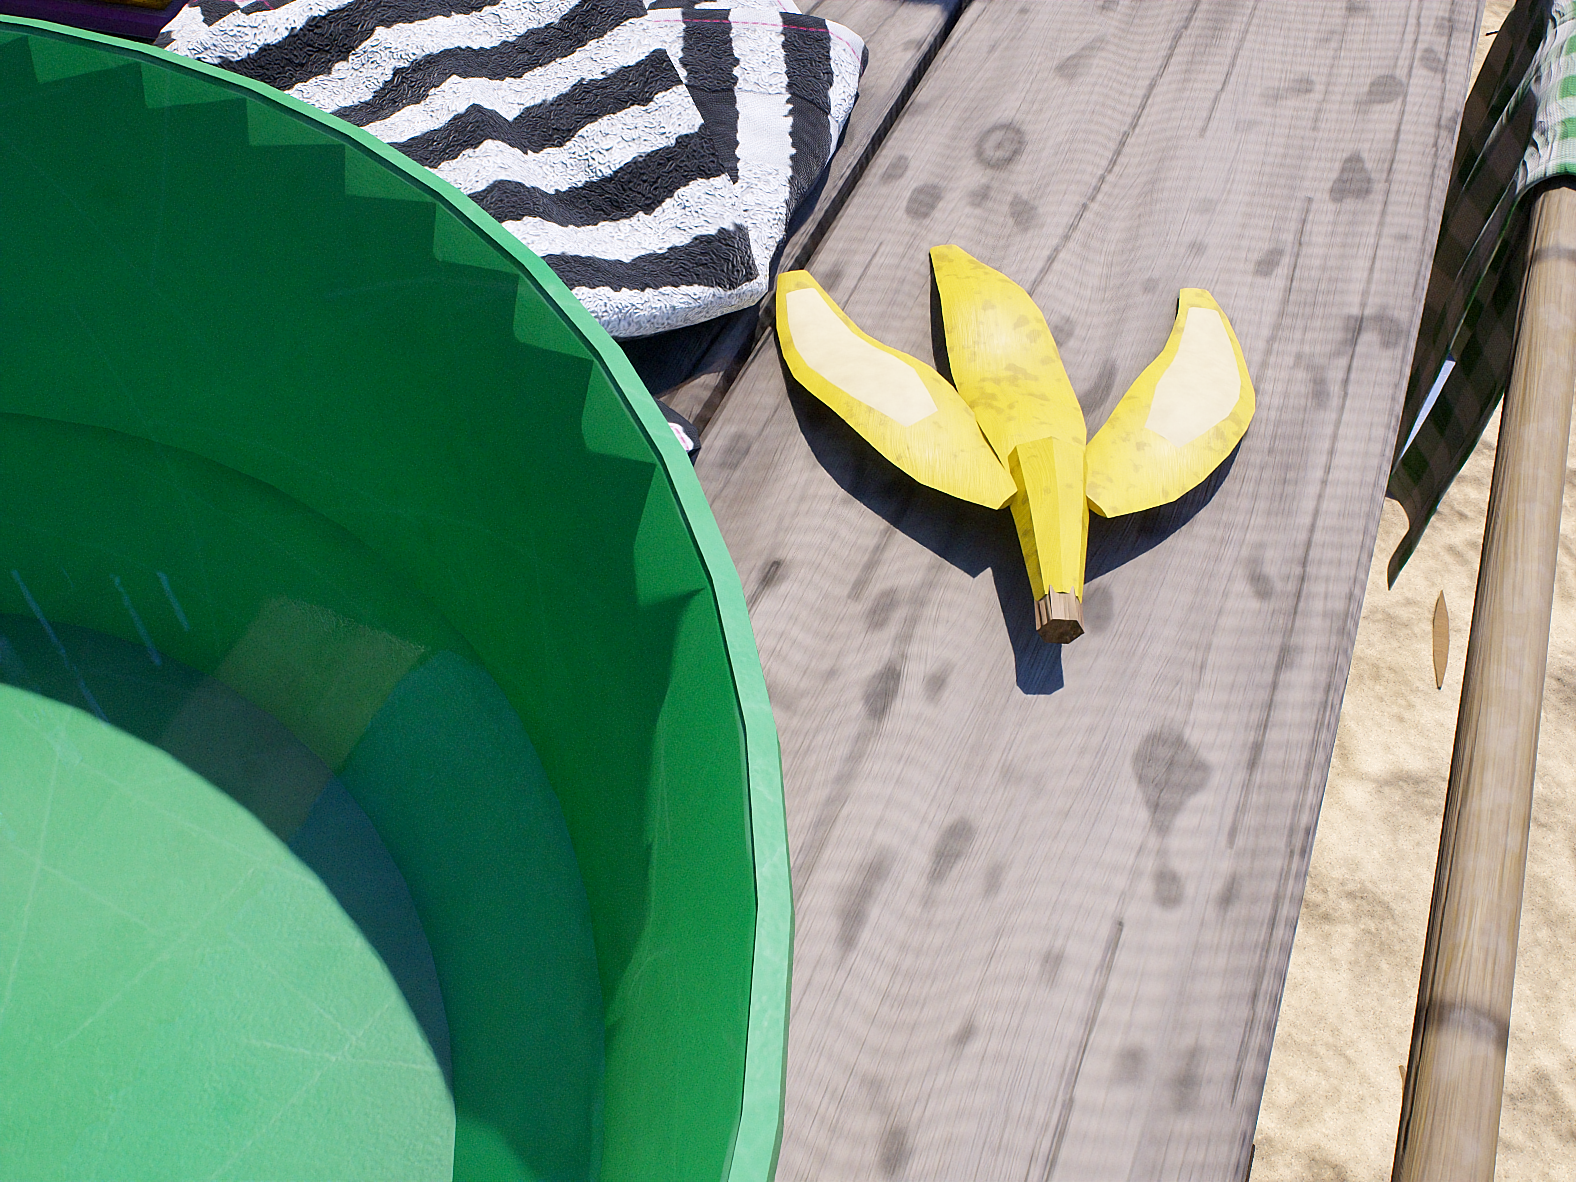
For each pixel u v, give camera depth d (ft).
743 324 1.301
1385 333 1.312
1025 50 1.573
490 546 0.803
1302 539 1.159
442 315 0.761
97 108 0.821
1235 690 1.068
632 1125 0.626
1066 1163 0.856
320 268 0.811
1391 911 3.801
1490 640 1.404
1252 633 1.100
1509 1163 3.415
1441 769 4.080
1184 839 0.991
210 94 0.788
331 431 0.874
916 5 1.625
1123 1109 0.877
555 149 1.266
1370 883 3.848
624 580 0.675
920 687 1.060
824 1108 0.872
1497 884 1.233
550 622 0.764
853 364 1.209
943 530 1.153
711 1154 0.472
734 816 0.535
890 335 1.289
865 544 1.141
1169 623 1.103
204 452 0.942
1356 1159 3.408
